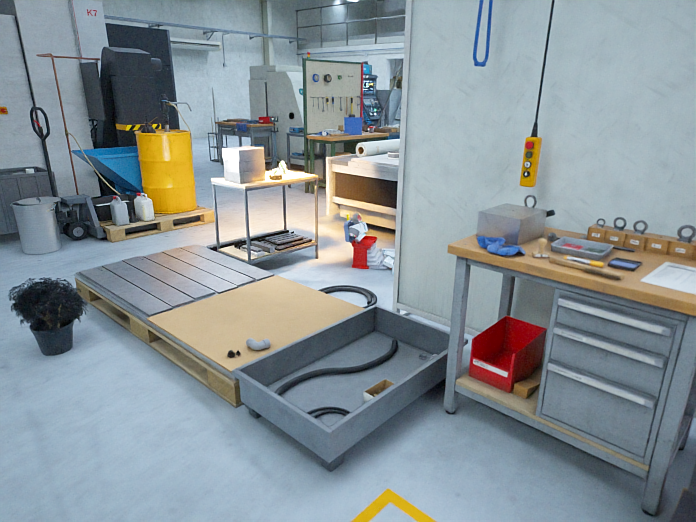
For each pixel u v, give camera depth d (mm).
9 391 2560
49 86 5938
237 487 1950
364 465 2067
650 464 1823
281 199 7062
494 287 2789
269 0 15910
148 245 4926
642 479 2023
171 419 2345
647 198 2173
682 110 2019
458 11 2559
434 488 1954
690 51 1961
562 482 1997
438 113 2773
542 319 2638
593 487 1976
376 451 2147
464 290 2177
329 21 18434
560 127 2348
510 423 2340
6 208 4867
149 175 5451
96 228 4983
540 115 2398
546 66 2329
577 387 1921
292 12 17146
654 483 1808
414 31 2758
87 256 4588
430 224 2987
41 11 5722
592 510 1869
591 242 2090
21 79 5785
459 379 2327
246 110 16690
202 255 4029
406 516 1826
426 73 2767
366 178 5195
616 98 2165
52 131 6064
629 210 2232
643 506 1856
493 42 2472
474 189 2730
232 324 2858
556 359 1952
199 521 1800
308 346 2615
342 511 1844
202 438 2219
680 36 1971
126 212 5063
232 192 7501
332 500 1892
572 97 2283
